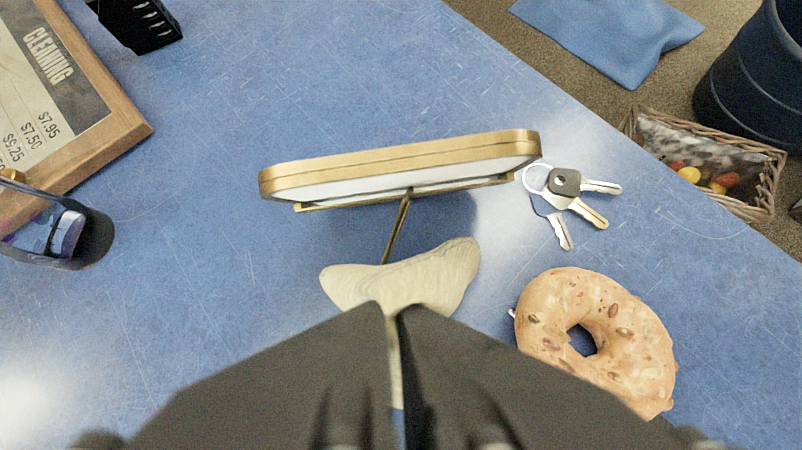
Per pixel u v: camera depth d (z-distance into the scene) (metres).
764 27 0.984
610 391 0.054
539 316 0.186
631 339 0.184
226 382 0.051
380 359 0.061
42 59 0.312
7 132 0.285
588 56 1.408
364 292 0.100
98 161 0.277
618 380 0.175
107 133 0.277
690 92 1.335
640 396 0.168
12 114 0.291
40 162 0.272
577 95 1.369
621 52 1.373
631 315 0.187
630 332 0.183
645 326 0.184
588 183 0.242
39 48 0.318
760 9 1.028
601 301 0.193
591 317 0.196
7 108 0.294
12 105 0.295
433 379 0.055
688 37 1.374
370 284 0.101
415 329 0.076
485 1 1.587
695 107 1.283
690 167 1.082
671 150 1.132
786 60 0.941
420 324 0.080
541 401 0.050
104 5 0.284
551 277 0.203
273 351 0.062
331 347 0.065
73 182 0.275
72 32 0.323
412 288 0.097
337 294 0.131
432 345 0.068
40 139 0.279
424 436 0.052
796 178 1.183
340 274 0.130
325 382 0.052
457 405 0.052
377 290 0.095
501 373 0.058
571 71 1.412
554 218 0.240
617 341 0.187
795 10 1.146
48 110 0.290
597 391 0.054
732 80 1.106
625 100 1.344
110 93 0.293
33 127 0.284
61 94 0.295
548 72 1.419
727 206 0.958
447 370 0.058
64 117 0.286
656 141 1.136
